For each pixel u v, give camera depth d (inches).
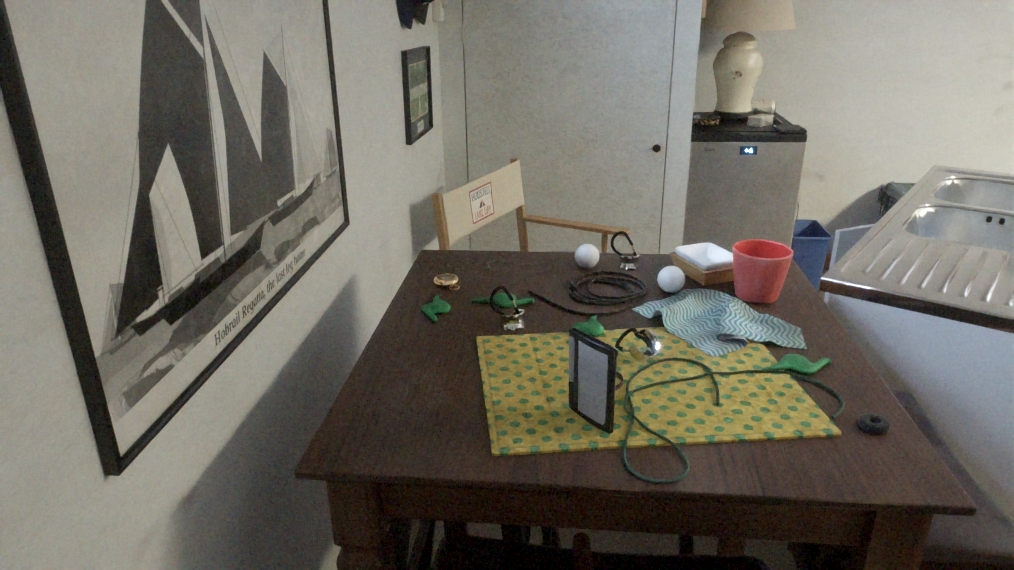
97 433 31.62
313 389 58.58
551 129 110.36
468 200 94.66
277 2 48.62
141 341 34.21
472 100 110.01
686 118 107.55
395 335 50.72
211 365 40.63
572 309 53.50
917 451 37.38
